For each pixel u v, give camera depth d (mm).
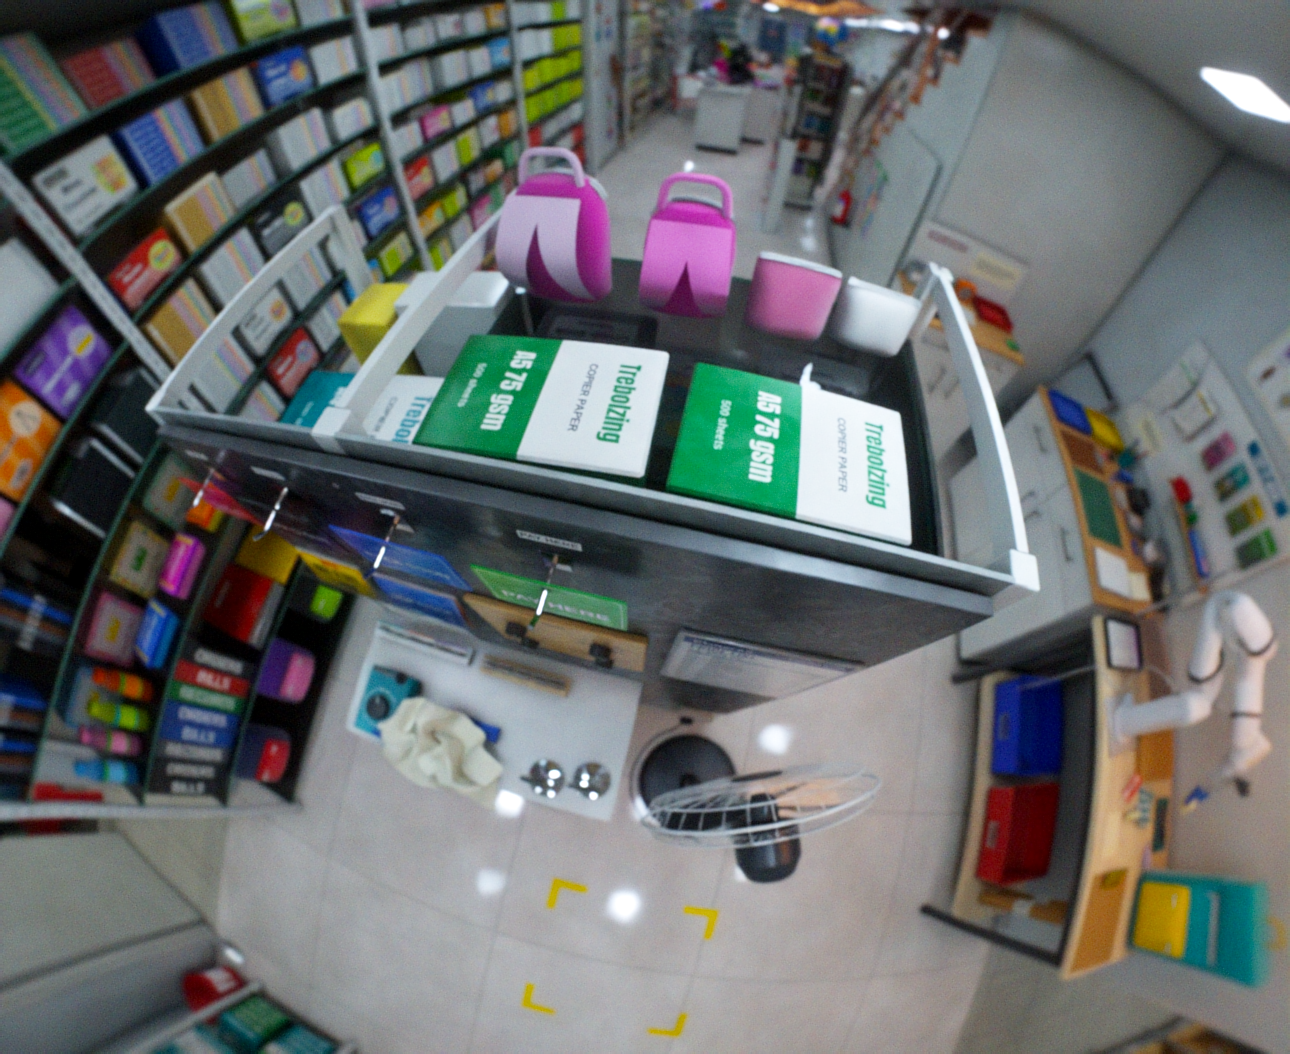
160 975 644
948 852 1446
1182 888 437
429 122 1280
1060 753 1282
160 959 679
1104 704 874
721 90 3537
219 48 368
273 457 319
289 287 1053
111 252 545
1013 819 1317
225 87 453
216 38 345
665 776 1593
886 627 340
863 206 2442
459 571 475
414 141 1277
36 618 408
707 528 305
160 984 624
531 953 1285
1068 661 1507
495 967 1241
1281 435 484
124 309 542
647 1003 1199
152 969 622
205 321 786
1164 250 869
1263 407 543
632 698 912
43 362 358
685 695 984
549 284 505
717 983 1243
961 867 1406
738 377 408
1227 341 657
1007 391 2057
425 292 381
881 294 440
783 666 505
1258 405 565
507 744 860
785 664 494
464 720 842
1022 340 1740
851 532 347
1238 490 663
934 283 454
